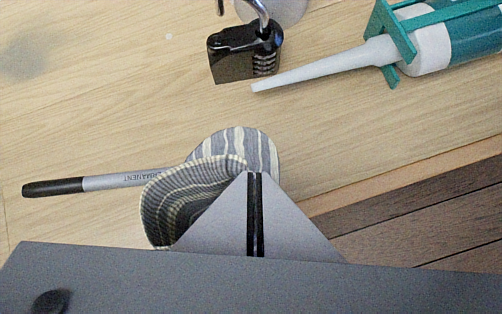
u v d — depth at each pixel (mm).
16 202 324
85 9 378
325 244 117
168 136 322
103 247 93
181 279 84
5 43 380
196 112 325
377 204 1082
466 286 78
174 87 336
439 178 1079
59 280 85
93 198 315
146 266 87
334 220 1086
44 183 312
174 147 318
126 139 327
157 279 84
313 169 295
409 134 292
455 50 264
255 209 145
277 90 320
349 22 330
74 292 83
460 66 303
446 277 80
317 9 339
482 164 1073
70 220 312
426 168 283
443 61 268
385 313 74
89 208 313
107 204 311
